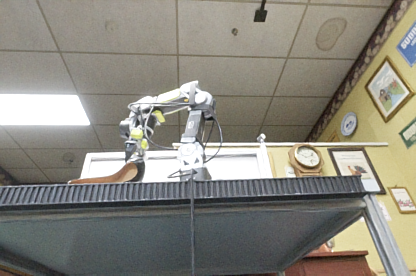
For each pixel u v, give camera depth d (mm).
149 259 1075
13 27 2530
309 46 2868
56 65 2903
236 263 1232
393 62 2499
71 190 569
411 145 2297
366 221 611
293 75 3190
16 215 574
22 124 3642
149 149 4315
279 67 3081
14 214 582
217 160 1688
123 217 587
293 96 3476
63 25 2538
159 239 851
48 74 2996
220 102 3486
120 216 581
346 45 2881
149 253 994
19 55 2779
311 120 3913
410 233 2072
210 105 861
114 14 2475
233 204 609
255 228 808
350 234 2035
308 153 2351
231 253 1062
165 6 2439
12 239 777
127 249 932
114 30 2564
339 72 3189
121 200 558
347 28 2716
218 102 3484
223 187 583
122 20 2526
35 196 559
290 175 2309
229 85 3268
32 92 3199
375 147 2558
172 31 2644
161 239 853
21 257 947
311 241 919
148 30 2623
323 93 3466
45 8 2400
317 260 1498
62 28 2562
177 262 1149
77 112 3505
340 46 2888
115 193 571
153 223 724
